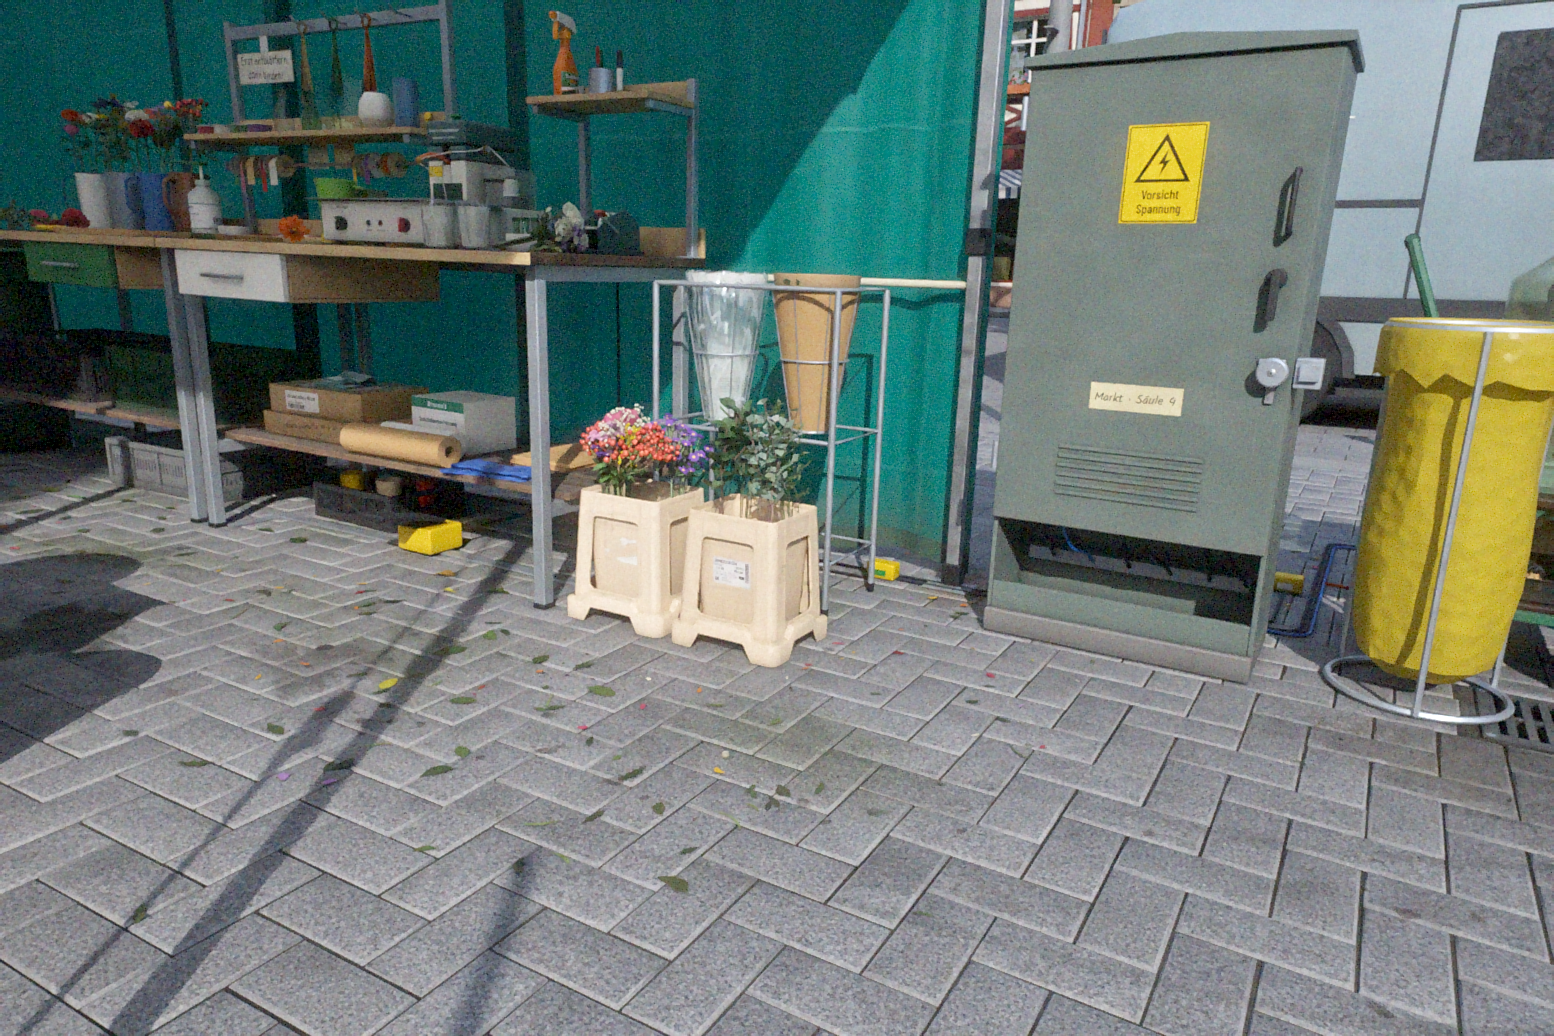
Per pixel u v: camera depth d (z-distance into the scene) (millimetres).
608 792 1780
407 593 2782
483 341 3836
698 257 2995
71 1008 1270
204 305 4692
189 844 1602
